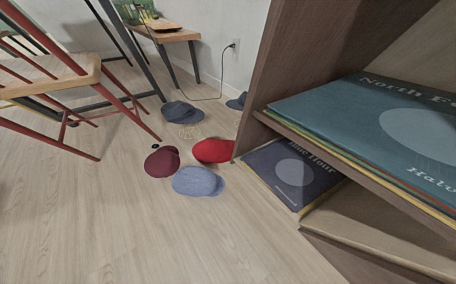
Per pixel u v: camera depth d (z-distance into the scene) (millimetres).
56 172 611
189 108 544
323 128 169
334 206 359
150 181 575
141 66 718
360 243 213
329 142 165
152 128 811
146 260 401
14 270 390
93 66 402
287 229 450
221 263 395
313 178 455
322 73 249
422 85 293
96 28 1452
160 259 402
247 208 497
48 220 477
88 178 588
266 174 467
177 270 386
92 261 401
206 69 1086
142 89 1164
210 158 571
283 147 550
